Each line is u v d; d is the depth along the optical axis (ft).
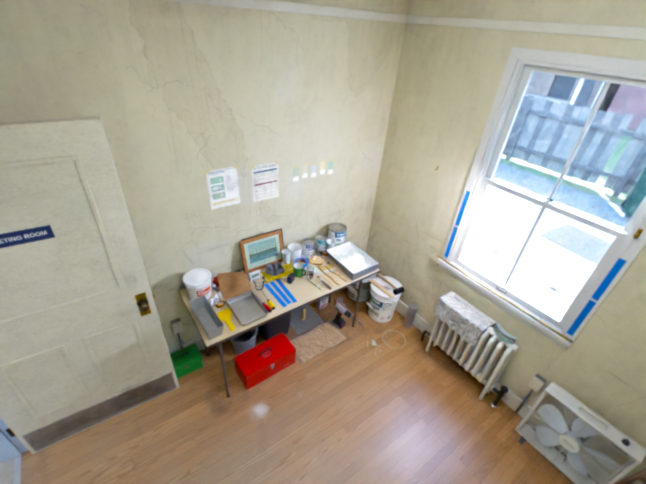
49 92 5.018
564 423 7.288
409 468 7.351
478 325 8.191
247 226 8.393
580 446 7.212
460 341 8.808
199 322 7.273
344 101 8.241
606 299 6.318
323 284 8.607
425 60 8.001
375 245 11.467
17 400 6.241
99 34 5.024
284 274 8.816
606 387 6.745
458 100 7.606
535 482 7.295
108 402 7.459
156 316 7.020
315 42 7.059
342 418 8.174
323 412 8.266
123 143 5.912
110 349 6.803
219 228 7.941
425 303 10.275
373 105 8.849
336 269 9.081
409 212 9.772
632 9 5.002
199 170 6.959
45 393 6.489
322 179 9.088
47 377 6.343
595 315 6.545
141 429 7.639
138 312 6.731
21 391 6.195
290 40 6.732
